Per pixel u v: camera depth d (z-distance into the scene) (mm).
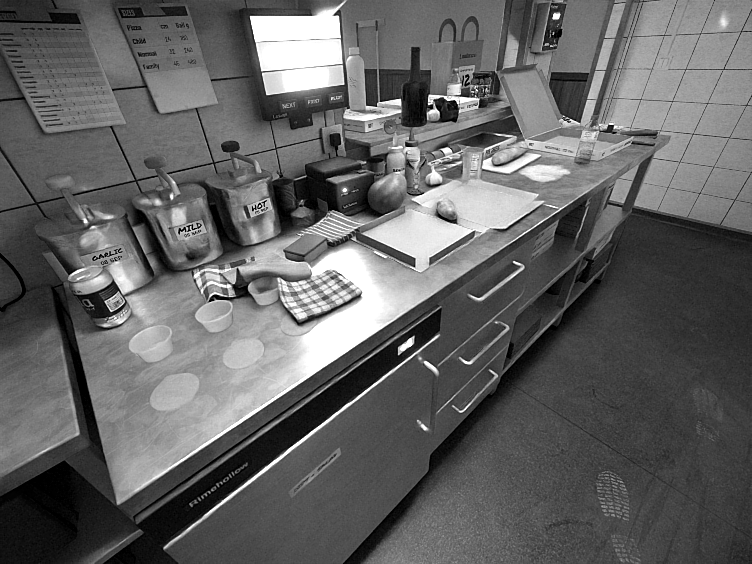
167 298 758
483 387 1198
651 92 2570
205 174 976
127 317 698
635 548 1080
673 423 1411
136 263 770
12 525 542
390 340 679
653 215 2877
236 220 892
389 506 1049
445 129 1387
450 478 1273
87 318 713
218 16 850
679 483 1227
